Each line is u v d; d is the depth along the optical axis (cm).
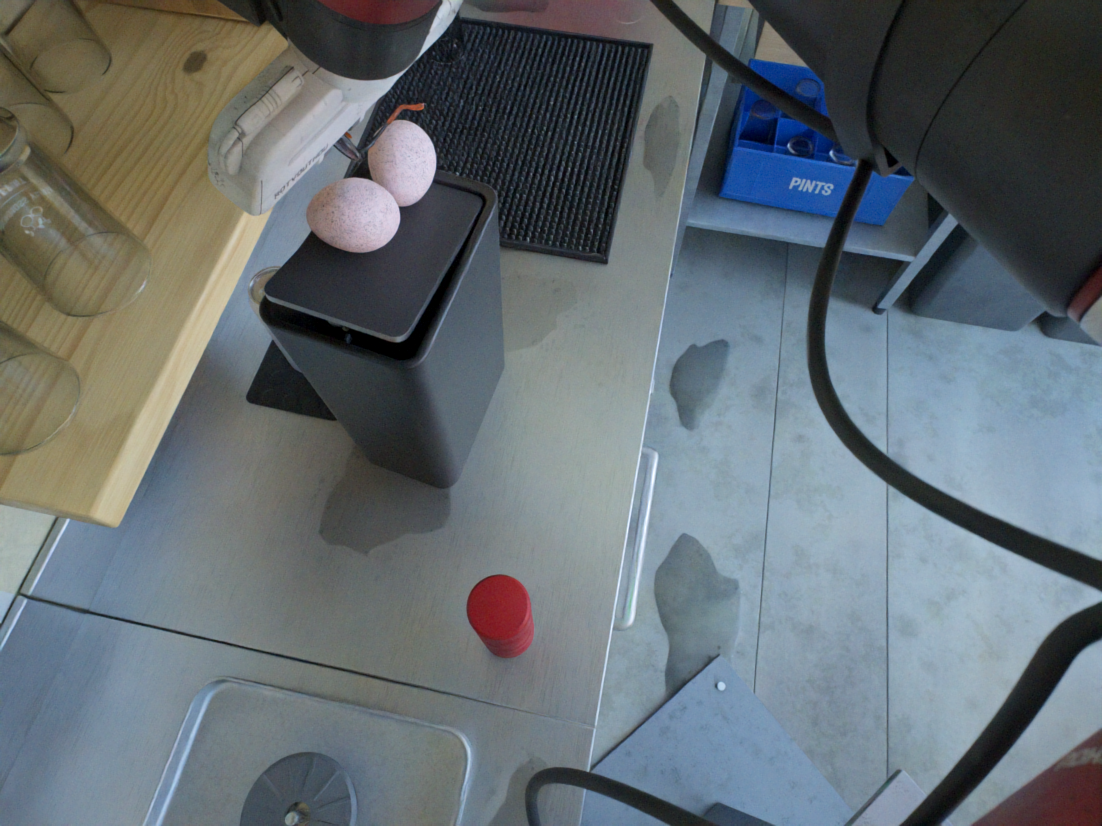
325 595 79.2
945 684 159.0
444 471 79.1
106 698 74.6
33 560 71.3
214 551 81.4
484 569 80.4
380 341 80.6
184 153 51.8
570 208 102.6
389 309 55.2
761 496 178.2
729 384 192.0
